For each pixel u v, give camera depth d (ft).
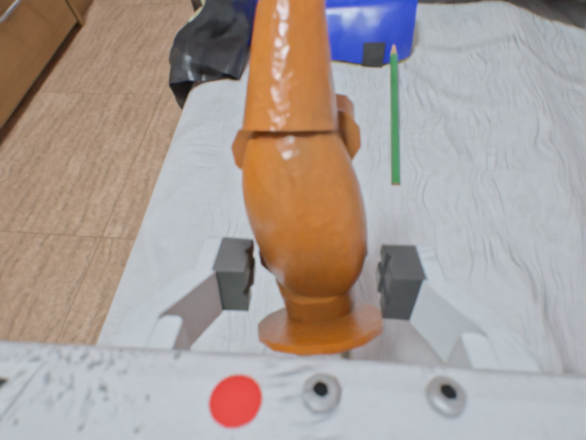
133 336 0.258
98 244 2.668
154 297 0.289
